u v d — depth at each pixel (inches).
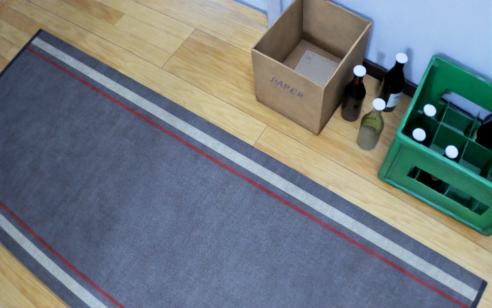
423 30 44.57
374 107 44.98
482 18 38.02
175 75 58.47
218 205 50.80
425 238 47.38
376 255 47.01
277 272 47.30
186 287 47.43
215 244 49.07
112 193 52.43
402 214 48.72
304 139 53.33
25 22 65.73
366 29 46.55
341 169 51.47
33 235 51.08
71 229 51.04
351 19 48.39
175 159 53.48
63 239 50.62
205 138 54.21
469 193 41.86
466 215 45.72
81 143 55.49
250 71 57.72
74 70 60.27
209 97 56.68
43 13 66.02
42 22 65.20
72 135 56.08
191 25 61.67
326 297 45.78
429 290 44.89
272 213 49.92
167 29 61.78
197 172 52.59
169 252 49.11
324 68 55.24
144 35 61.74
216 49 59.58
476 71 44.19
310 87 45.51
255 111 55.34
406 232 47.87
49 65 61.17
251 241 48.88
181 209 50.97
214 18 61.82
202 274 47.86
